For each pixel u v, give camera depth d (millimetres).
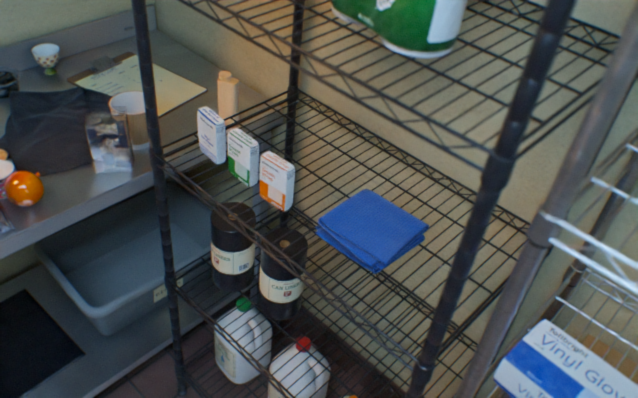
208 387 1949
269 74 1616
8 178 1200
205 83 1673
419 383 946
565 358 912
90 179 1322
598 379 889
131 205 2054
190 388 1941
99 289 1957
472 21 1120
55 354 1768
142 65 1133
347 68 1399
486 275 1380
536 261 686
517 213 1241
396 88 1321
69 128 1408
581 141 579
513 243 1284
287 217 1814
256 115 1467
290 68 1481
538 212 652
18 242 1194
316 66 1471
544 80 590
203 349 2055
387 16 802
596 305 1205
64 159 1349
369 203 1158
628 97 982
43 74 1631
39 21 1617
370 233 1094
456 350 1576
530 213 1219
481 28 1113
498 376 931
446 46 810
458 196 1333
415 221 1127
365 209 1144
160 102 1570
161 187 1336
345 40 1365
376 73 1343
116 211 2020
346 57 1386
